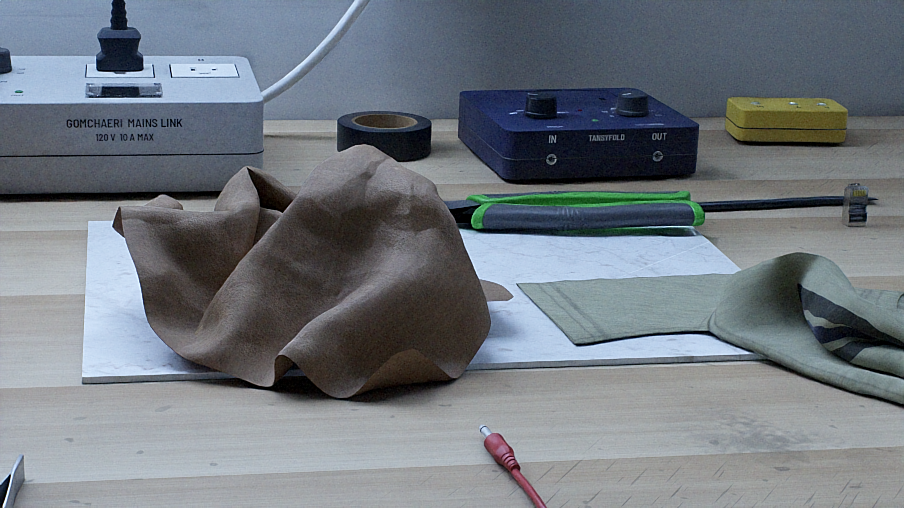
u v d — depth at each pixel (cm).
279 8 113.1
